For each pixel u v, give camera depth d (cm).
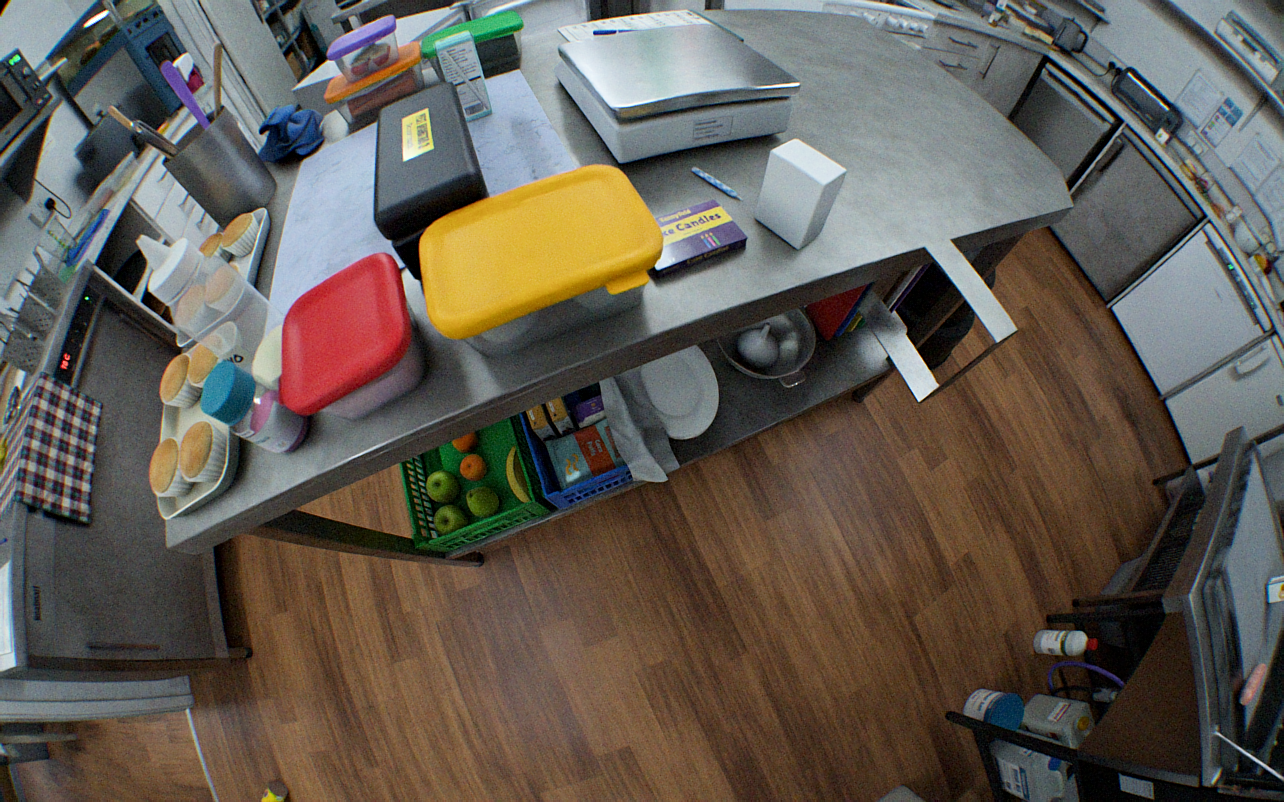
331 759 81.8
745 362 103.6
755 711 94.6
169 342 92.5
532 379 31.8
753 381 103.9
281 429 26.5
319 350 25.8
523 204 30.2
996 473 118.7
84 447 47.9
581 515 115.8
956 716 84.8
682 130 38.8
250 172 38.7
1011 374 133.9
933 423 126.0
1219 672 16.7
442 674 97.0
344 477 31.2
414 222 29.5
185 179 30.4
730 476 120.1
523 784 85.4
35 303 33.4
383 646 98.8
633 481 94.4
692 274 35.7
